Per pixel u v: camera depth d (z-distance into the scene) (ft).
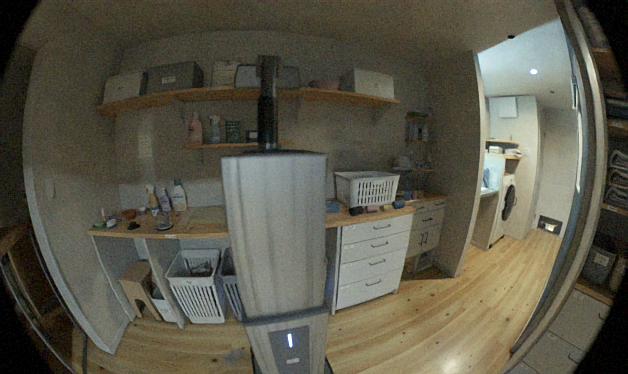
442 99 5.361
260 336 1.459
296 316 1.526
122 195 3.733
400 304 4.357
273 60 1.680
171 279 3.111
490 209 6.012
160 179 4.064
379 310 4.258
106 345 1.408
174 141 4.045
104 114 2.823
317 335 1.665
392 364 2.555
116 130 3.423
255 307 1.439
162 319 3.229
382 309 4.279
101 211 2.708
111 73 2.774
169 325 3.125
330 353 3.056
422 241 5.262
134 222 2.848
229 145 3.888
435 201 5.306
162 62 3.539
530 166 5.531
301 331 1.578
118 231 2.520
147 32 2.839
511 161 6.647
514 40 2.322
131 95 2.804
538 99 4.830
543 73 2.777
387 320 3.862
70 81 1.416
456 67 4.501
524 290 3.059
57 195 1.420
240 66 1.677
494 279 4.212
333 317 4.159
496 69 4.253
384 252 4.252
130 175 3.759
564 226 4.255
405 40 4.314
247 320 1.422
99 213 2.747
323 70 4.820
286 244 1.429
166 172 4.093
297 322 1.548
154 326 2.901
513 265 4.466
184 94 3.293
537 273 3.378
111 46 2.394
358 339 3.391
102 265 2.398
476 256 5.837
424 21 3.200
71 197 1.836
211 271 4.530
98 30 1.659
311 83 4.246
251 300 1.416
